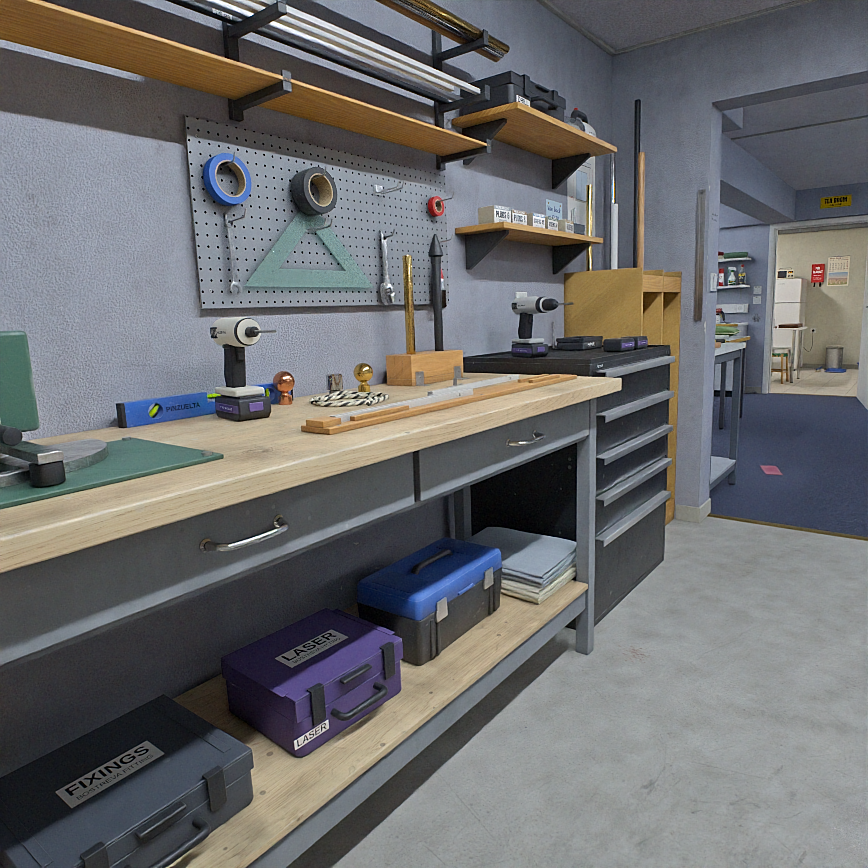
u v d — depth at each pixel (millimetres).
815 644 2013
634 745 1585
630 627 2181
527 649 1705
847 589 2388
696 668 1914
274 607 1718
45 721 1270
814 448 4712
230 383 1377
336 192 1663
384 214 1895
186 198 1422
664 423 2611
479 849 1291
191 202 1429
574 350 2594
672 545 2914
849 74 2526
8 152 1139
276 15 1354
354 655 1353
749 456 4546
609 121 3127
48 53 1175
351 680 1285
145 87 1326
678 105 2945
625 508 2331
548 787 1456
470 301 2318
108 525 725
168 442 1127
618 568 2327
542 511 2184
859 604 2264
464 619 1676
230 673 1343
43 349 1216
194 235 1442
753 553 2779
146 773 1046
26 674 1236
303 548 1054
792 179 6409
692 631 2134
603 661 1976
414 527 2169
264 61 1550
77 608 758
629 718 1693
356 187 1796
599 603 2212
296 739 1219
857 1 2463
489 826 1350
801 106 4002
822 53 2566
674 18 2724
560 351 2563
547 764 1532
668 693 1795
